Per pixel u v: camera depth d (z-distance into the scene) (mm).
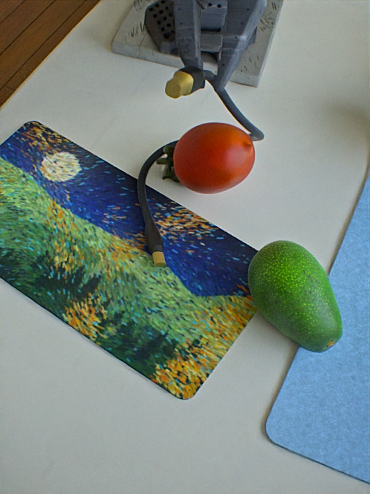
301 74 735
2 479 475
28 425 500
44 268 572
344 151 678
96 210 609
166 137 667
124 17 762
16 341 537
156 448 500
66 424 504
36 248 582
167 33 705
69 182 623
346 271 597
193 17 487
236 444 507
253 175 650
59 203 609
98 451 495
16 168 627
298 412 522
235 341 554
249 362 545
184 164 593
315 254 607
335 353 552
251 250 600
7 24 2138
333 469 501
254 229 616
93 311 554
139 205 616
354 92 728
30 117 667
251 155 585
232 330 556
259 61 716
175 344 545
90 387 522
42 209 604
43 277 567
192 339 549
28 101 678
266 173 653
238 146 578
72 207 608
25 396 513
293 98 713
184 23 488
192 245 598
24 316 550
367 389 537
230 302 570
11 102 676
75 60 716
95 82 700
